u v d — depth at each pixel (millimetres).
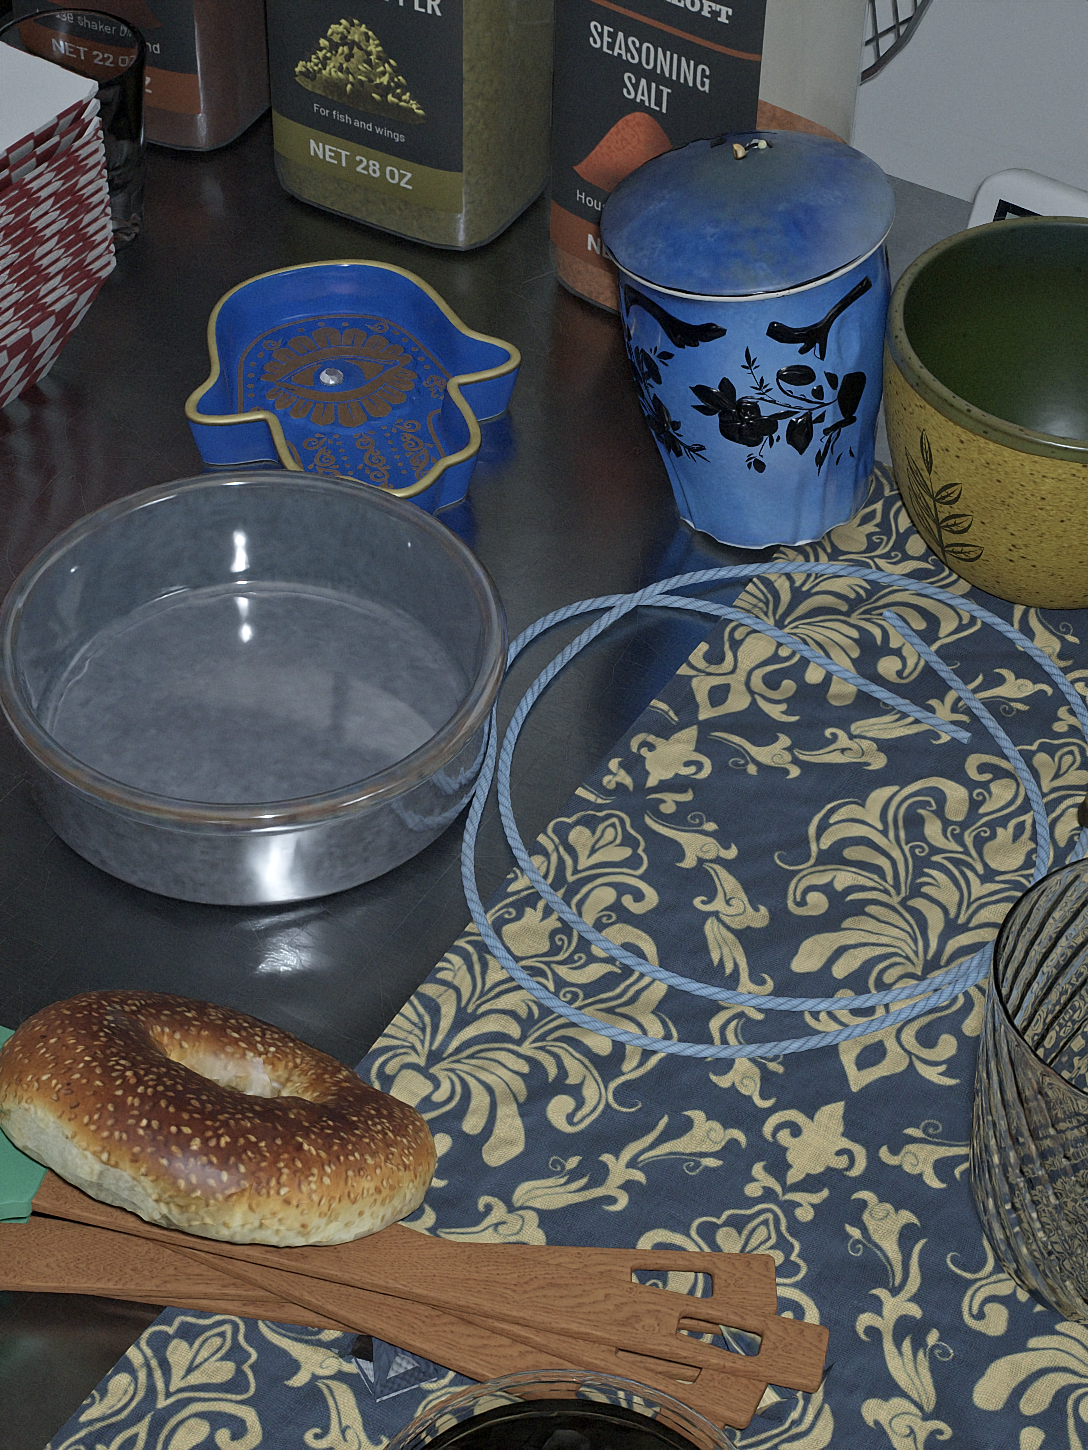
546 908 776
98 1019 676
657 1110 728
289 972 759
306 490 836
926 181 1050
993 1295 689
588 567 878
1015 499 805
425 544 824
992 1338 680
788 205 808
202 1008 707
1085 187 1015
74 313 918
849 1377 671
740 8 856
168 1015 696
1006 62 1000
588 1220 703
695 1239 699
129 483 902
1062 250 870
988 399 894
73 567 818
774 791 810
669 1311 662
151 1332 676
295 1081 698
